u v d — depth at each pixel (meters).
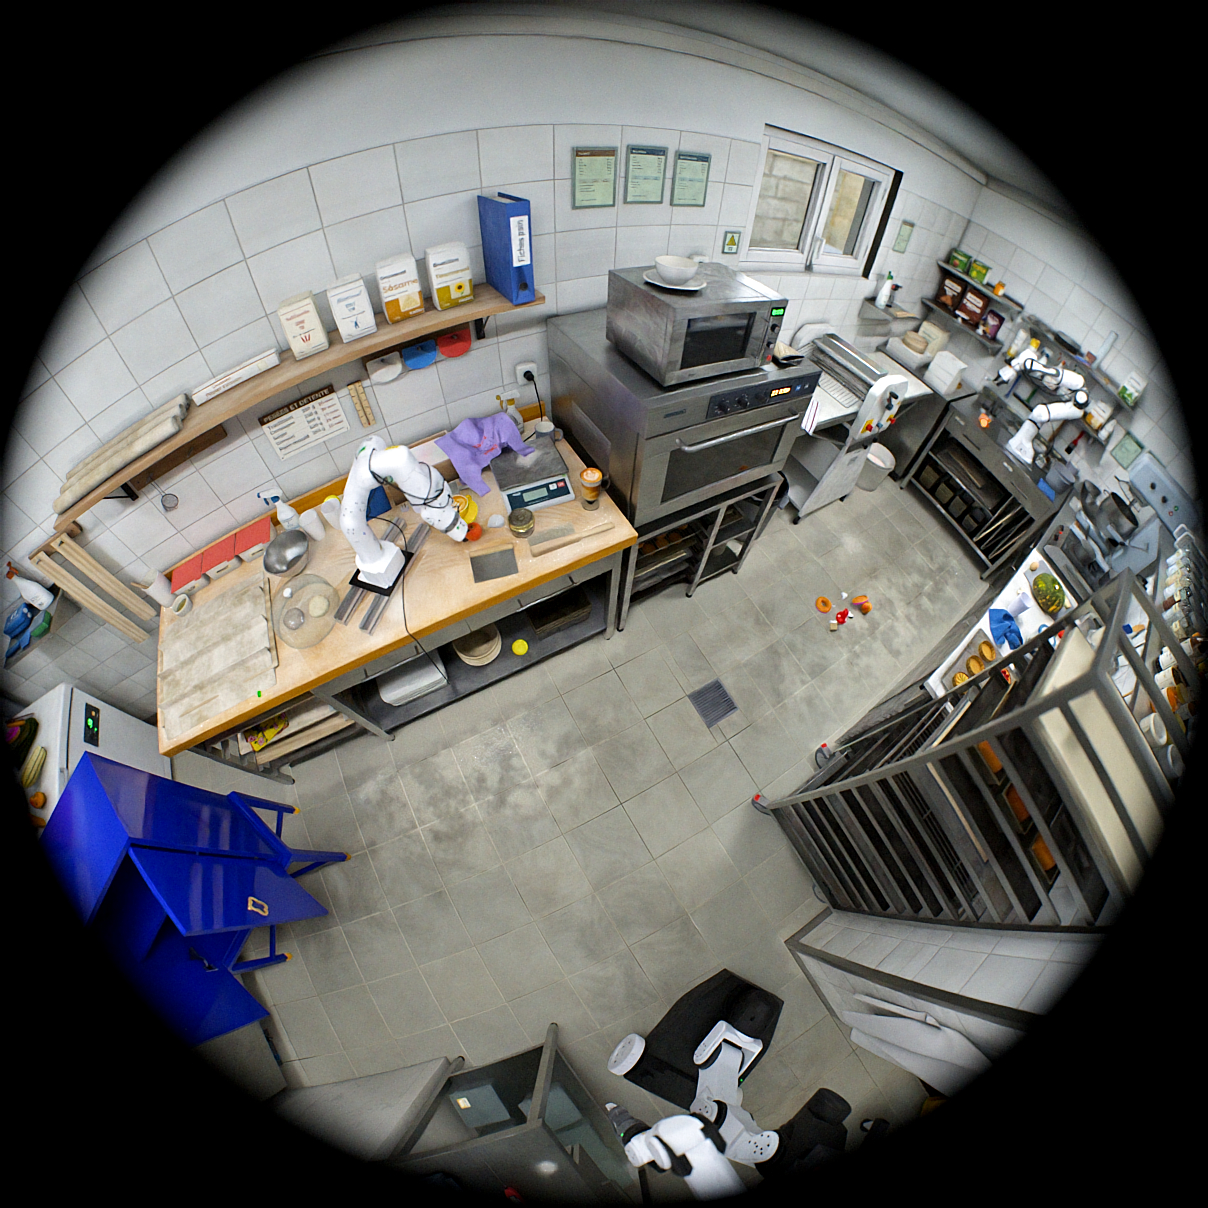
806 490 2.771
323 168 0.694
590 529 1.491
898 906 1.085
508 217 0.893
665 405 1.185
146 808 0.741
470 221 1.051
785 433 1.605
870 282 2.021
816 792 1.302
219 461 1.184
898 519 2.863
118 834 0.579
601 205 1.179
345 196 0.795
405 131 0.721
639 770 1.952
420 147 0.780
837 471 2.425
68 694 1.096
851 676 2.208
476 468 1.552
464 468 1.552
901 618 2.411
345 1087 0.950
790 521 2.779
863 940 1.118
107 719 1.322
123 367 0.727
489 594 1.375
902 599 2.486
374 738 1.966
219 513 1.326
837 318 2.192
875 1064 1.090
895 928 1.049
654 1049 1.150
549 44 0.635
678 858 1.738
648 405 1.175
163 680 1.118
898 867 1.084
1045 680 0.610
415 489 1.087
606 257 1.374
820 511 2.845
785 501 2.371
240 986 0.870
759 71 0.815
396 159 0.779
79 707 1.150
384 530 1.503
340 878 1.586
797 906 1.594
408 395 1.467
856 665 2.243
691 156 1.104
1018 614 1.357
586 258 1.346
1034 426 1.885
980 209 1.643
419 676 1.798
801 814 1.551
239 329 0.914
